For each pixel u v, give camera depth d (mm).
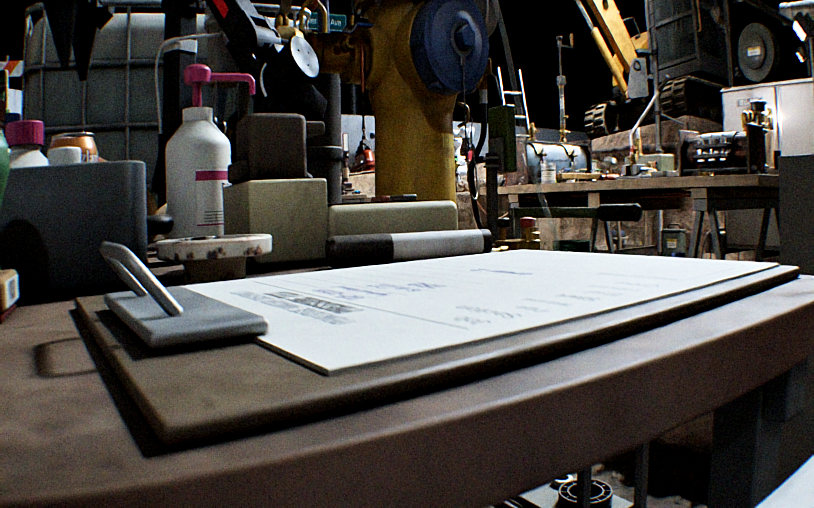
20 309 296
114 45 2104
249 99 2385
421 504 128
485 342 172
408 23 1387
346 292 274
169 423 113
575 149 4120
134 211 361
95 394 148
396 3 1437
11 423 121
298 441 119
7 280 262
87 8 713
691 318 214
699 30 8217
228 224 512
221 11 1023
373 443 122
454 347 166
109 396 147
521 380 154
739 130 4409
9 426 119
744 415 276
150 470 103
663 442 2467
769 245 4224
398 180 1465
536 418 144
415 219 524
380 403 141
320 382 139
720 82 8812
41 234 330
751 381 197
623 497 2035
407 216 520
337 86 2095
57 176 334
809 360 1036
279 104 965
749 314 212
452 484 132
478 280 296
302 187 472
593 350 179
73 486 94
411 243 475
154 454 111
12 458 102
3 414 126
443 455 131
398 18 1433
